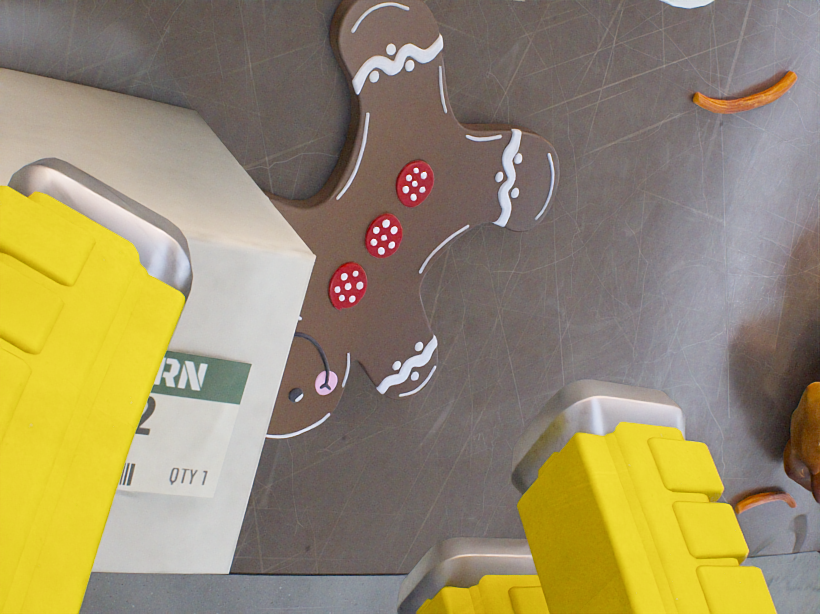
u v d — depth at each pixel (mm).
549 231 408
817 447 523
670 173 431
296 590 1826
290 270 227
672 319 472
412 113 341
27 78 268
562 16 367
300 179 339
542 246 409
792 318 530
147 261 85
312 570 416
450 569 122
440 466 430
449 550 124
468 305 401
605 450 103
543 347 433
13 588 61
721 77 424
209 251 214
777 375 544
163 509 235
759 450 567
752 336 515
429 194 359
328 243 345
